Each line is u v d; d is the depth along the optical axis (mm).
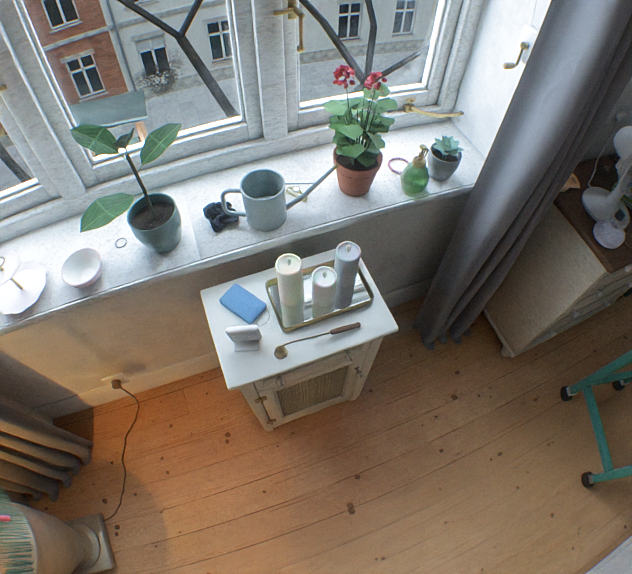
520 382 1688
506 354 1704
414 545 1332
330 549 1322
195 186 1117
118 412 1556
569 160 893
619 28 536
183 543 1302
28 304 872
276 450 1516
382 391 1659
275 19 827
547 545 1309
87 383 1406
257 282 1036
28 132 789
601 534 1313
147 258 981
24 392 1276
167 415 1566
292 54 951
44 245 995
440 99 1250
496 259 1249
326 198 1104
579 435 1553
